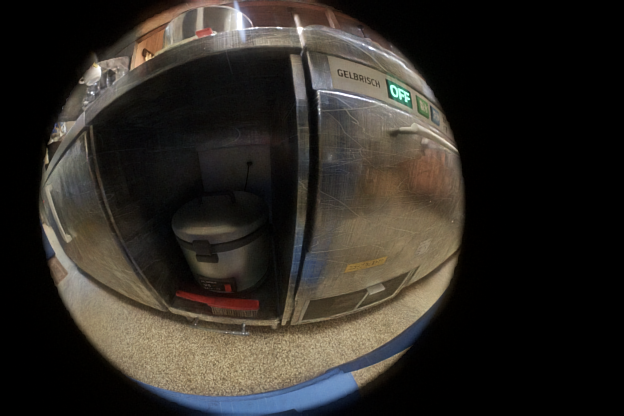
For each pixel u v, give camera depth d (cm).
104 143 19.2
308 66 11.1
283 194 31.6
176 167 51.4
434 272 33.1
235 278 38.0
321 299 28.7
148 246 34.2
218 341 36.9
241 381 22.4
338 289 25.4
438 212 15.1
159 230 40.2
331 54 9.6
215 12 12.4
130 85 11.4
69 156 15.9
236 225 33.2
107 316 33.5
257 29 8.7
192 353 30.9
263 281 48.4
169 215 46.4
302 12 50.9
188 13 11.0
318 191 16.3
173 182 49.5
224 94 23.8
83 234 26.6
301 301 28.2
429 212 15.4
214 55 10.9
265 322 33.3
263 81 19.4
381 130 12.1
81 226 25.1
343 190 15.8
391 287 28.4
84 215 22.8
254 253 38.6
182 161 55.8
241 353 32.6
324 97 11.7
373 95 10.9
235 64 13.6
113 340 23.6
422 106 8.7
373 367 14.6
